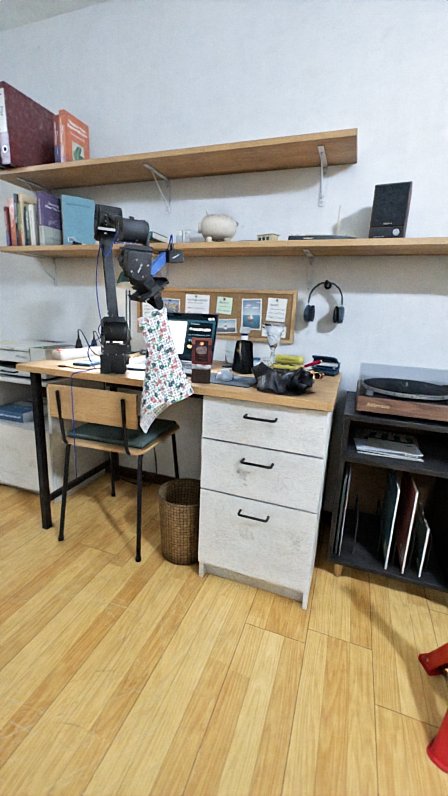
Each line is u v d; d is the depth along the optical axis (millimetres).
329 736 865
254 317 1659
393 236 1246
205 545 1299
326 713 915
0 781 759
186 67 1555
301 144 1267
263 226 1577
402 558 1293
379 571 1287
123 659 1031
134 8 1580
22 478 1834
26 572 1343
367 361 1541
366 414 1204
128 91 1664
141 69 1623
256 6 1419
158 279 1028
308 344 1612
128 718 885
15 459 1824
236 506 1222
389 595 1309
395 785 781
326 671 1022
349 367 1571
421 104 1302
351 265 1487
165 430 1567
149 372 1075
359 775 795
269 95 1466
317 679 999
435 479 1527
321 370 1491
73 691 940
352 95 1369
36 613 1170
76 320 2029
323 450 1078
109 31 1638
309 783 778
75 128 1618
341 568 1379
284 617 1196
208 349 1177
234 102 1517
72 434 1464
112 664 1015
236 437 1169
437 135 1304
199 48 1522
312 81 1404
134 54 1620
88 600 1229
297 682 988
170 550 1405
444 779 794
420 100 1301
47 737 839
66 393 1353
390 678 1010
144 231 931
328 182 1455
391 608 1252
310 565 1170
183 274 1751
